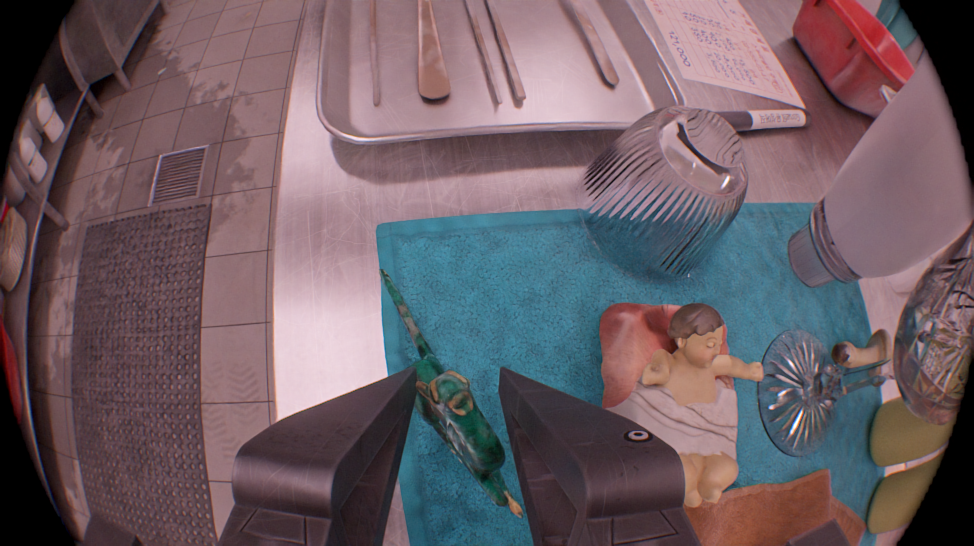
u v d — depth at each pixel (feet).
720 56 1.006
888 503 0.491
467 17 0.902
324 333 0.618
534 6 0.951
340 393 0.591
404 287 0.645
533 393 0.364
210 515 2.609
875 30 1.061
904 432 0.507
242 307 3.296
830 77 1.023
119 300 3.079
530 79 0.847
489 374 0.615
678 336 0.529
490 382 0.611
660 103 0.855
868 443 0.640
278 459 0.213
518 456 0.376
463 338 0.629
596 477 0.218
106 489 2.432
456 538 0.525
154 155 3.682
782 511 0.533
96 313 2.984
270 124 3.967
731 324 0.694
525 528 0.541
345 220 0.686
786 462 0.612
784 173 0.876
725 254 0.745
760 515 0.535
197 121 3.889
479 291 0.658
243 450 0.213
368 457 0.278
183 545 2.439
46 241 3.106
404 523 0.536
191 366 3.019
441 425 0.560
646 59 0.885
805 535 0.177
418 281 0.651
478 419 0.368
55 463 2.270
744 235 0.768
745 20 1.134
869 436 0.631
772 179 0.860
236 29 4.459
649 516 0.212
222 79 4.130
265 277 3.416
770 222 0.793
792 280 0.750
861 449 0.634
